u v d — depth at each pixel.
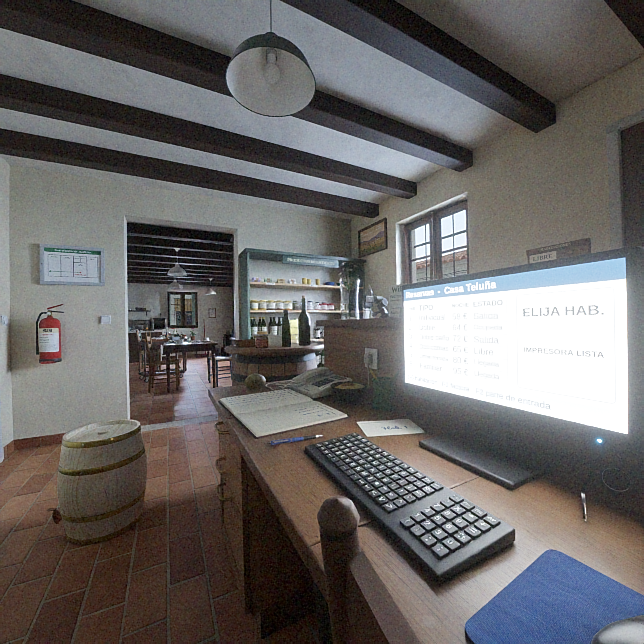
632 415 0.421
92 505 1.375
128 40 1.316
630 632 0.227
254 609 0.950
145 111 1.892
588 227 1.765
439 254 2.882
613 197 1.646
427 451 0.662
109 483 1.412
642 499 0.460
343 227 4.031
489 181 2.318
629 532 0.389
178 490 1.864
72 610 1.056
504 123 2.094
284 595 0.998
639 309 0.416
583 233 1.789
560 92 1.796
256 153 2.233
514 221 2.157
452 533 0.379
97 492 1.383
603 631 0.235
